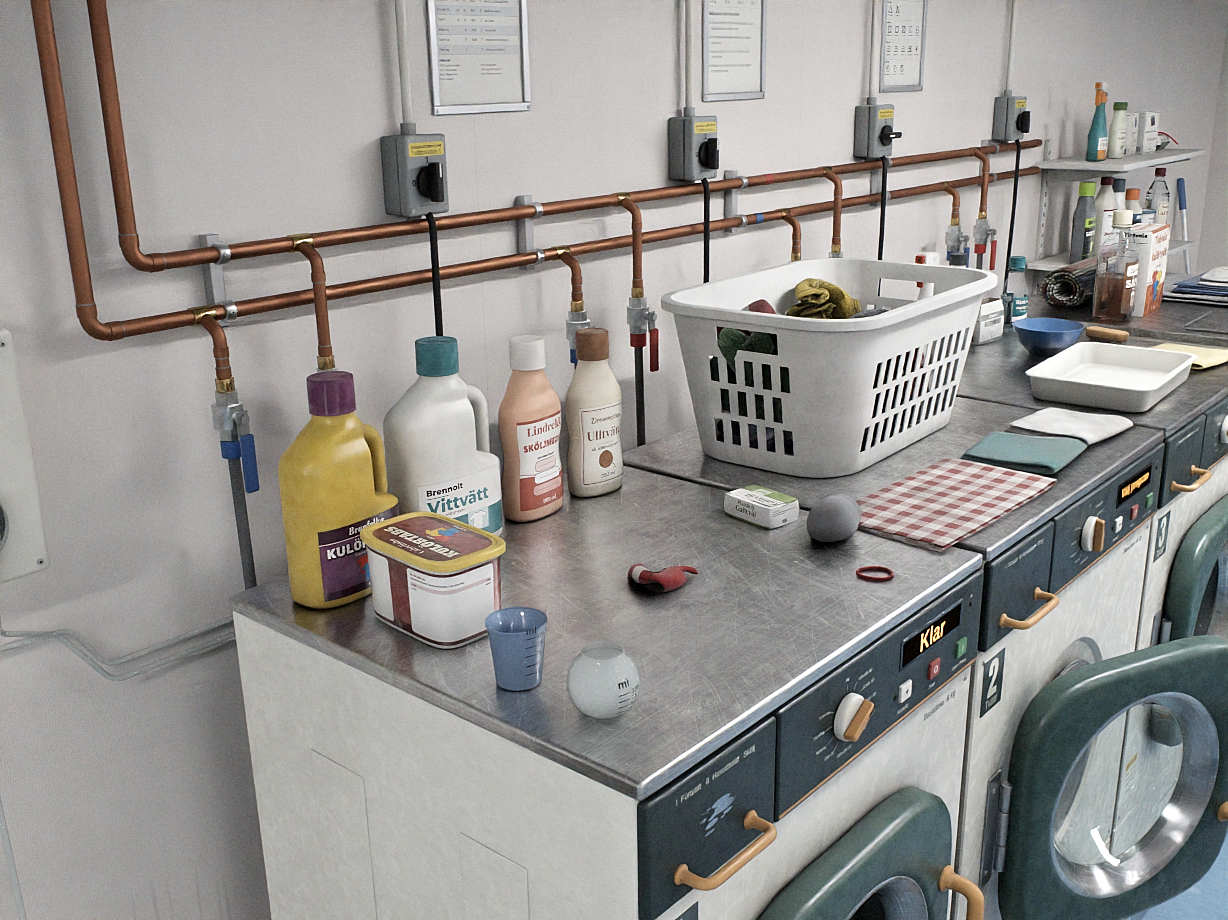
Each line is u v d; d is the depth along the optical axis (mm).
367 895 1454
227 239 1717
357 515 1451
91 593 1662
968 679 1635
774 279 2214
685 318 1910
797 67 2693
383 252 1929
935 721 1576
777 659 1309
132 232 1562
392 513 1501
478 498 1617
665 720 1191
